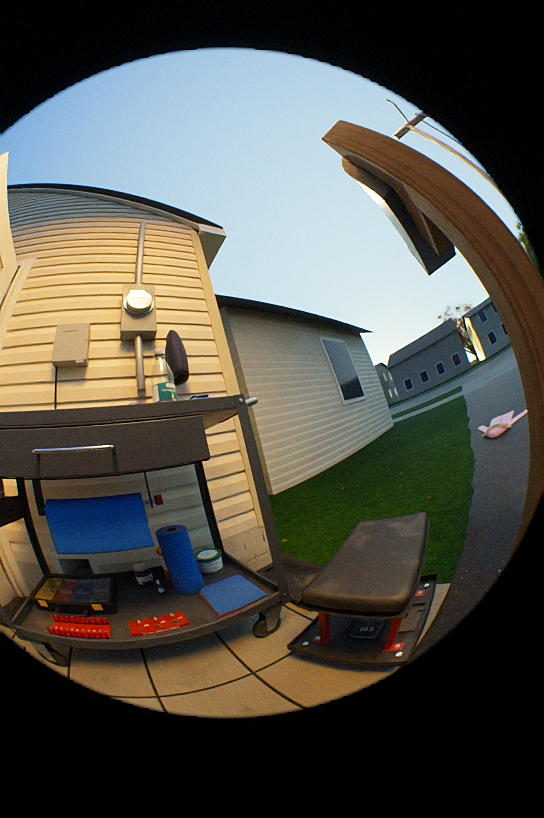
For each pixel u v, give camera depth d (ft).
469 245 0.288
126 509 1.332
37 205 3.484
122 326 3.295
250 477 3.546
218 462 3.452
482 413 3.926
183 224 5.784
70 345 2.801
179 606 1.296
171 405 1.598
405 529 0.938
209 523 2.726
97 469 1.182
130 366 3.401
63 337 2.779
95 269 3.743
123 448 1.319
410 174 0.350
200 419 1.649
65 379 2.806
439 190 0.267
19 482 1.713
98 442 1.254
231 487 3.355
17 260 2.812
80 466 1.134
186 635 0.800
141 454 1.359
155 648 0.828
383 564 0.719
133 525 1.296
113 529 1.213
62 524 1.033
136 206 5.199
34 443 1.019
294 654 0.640
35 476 0.939
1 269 2.046
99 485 2.502
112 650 0.600
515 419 1.482
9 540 1.304
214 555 2.145
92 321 3.349
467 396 8.219
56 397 2.620
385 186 0.669
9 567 0.989
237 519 3.179
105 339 3.379
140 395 3.227
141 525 1.323
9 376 2.286
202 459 1.535
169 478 3.006
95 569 1.838
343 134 0.506
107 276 3.817
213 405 1.749
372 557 0.855
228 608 1.194
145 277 4.232
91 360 3.155
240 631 1.185
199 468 3.016
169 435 1.499
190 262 5.052
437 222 0.451
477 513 0.950
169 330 3.991
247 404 2.053
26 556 1.352
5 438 0.899
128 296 3.383
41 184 3.600
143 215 5.164
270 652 0.750
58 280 3.249
